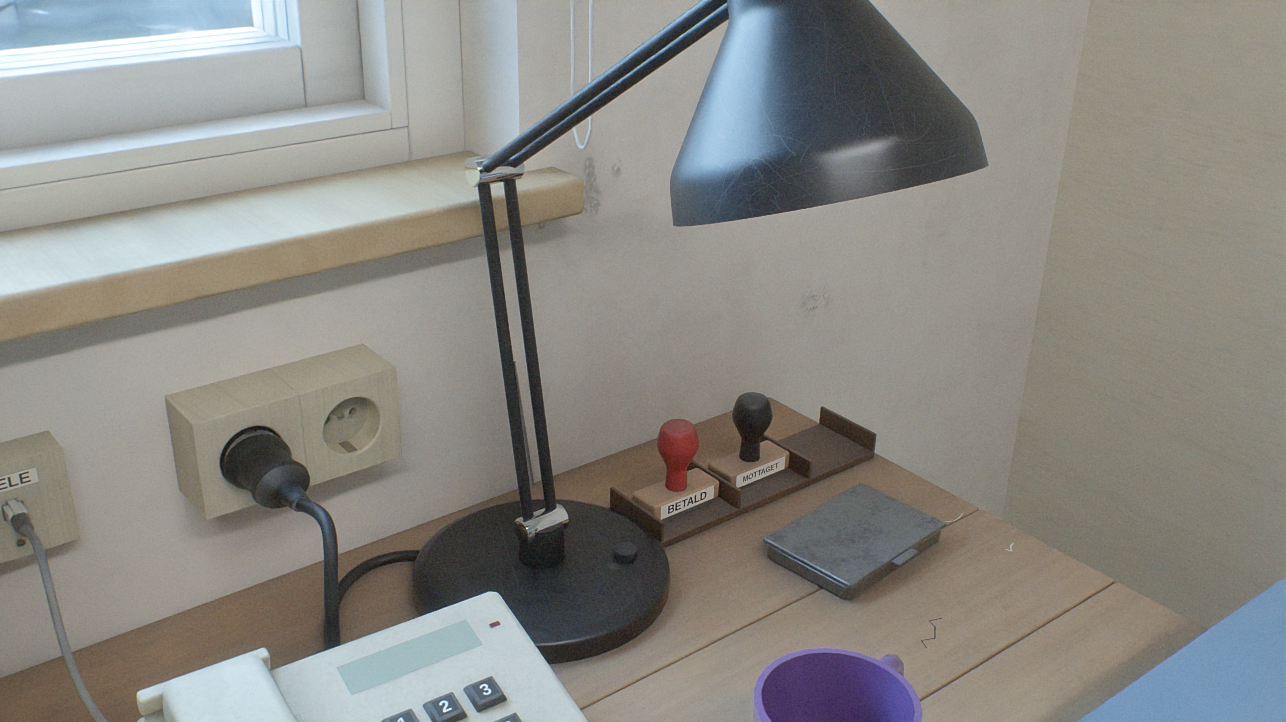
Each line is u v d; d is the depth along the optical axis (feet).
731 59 1.684
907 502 3.106
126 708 2.371
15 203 2.397
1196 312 3.944
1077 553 4.540
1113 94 3.979
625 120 2.957
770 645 2.586
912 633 2.634
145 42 2.772
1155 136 3.904
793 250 3.492
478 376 2.949
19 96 2.464
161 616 2.643
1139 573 4.354
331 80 2.855
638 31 2.890
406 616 2.643
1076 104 4.089
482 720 2.113
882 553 2.807
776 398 3.673
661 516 2.934
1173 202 3.912
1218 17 3.662
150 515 2.545
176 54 2.656
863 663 2.082
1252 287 3.784
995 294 4.209
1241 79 3.654
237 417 2.424
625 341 3.209
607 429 3.279
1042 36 3.869
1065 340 4.350
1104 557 4.452
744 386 3.564
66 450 2.389
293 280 2.561
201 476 2.420
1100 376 4.276
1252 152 3.682
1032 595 2.768
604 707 2.404
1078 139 4.115
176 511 2.579
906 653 2.574
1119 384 4.226
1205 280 3.894
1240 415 3.917
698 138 1.691
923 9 3.481
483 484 3.076
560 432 3.177
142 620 2.618
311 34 2.788
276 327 2.574
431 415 2.902
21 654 2.477
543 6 2.707
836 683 2.116
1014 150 3.987
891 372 3.991
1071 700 2.458
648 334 3.252
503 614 2.303
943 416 4.271
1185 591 4.229
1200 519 4.117
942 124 1.611
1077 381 4.354
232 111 2.738
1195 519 4.131
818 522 2.916
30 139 2.503
